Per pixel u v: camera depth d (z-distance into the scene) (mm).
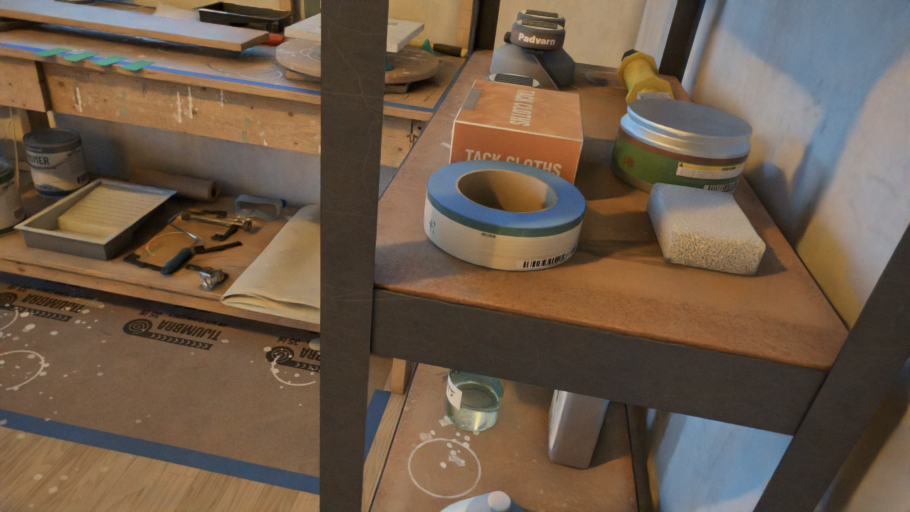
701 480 719
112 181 2092
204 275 1715
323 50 332
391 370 1864
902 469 391
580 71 1012
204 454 1525
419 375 1014
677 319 405
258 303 1663
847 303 485
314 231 1985
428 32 1899
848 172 517
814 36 627
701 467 726
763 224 552
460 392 884
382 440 1623
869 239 470
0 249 1796
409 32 1463
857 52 537
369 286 401
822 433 395
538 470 868
